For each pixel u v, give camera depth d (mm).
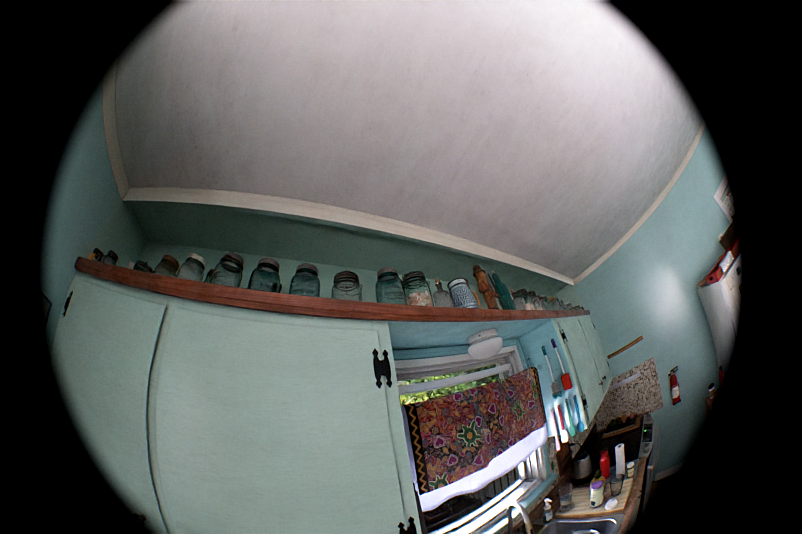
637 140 364
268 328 398
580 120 411
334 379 396
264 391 318
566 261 1290
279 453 255
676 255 528
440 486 435
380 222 774
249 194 575
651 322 758
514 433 643
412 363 814
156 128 238
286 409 317
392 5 188
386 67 345
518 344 1155
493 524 388
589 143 484
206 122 327
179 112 252
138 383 163
